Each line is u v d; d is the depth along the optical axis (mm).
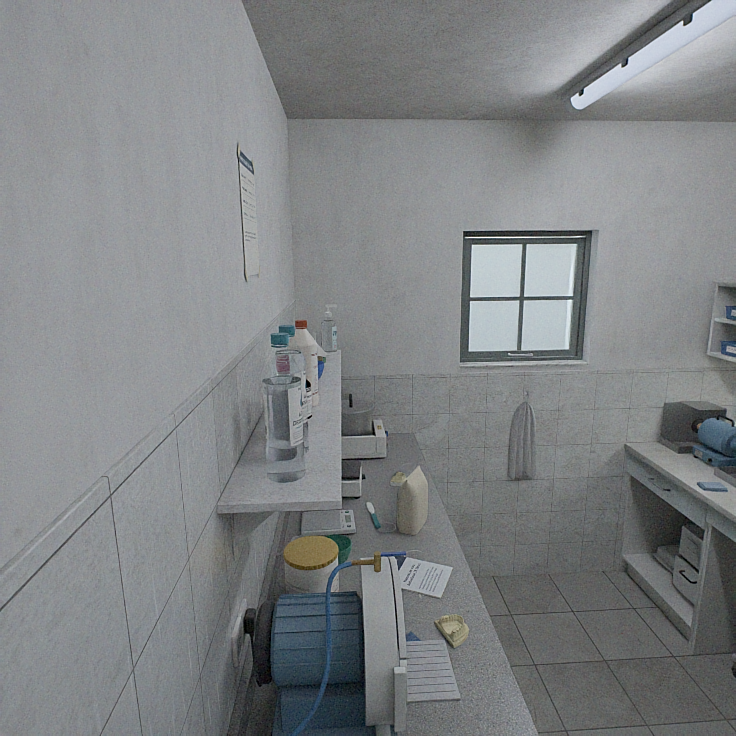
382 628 875
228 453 992
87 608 442
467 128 2415
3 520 347
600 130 2452
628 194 2523
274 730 955
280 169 2048
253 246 1356
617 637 2446
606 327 2661
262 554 1363
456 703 1062
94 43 493
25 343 376
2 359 350
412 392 2665
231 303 1085
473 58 1660
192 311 801
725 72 1801
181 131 763
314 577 1297
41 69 403
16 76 371
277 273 1881
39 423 391
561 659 2317
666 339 2694
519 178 2477
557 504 2852
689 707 2060
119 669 500
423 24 1412
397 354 2626
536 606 2671
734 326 2629
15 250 367
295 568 1298
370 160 2420
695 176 2524
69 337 438
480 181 2469
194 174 827
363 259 2515
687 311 2668
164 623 626
